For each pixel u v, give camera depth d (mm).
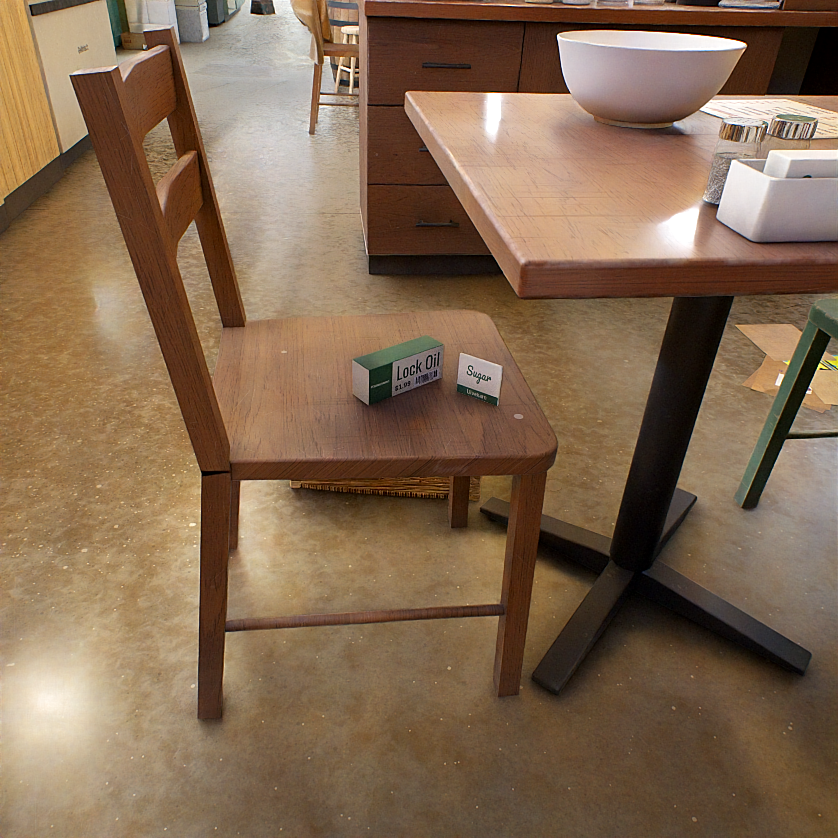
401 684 1093
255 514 1407
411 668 1118
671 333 1011
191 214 910
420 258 2479
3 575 1252
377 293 2352
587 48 892
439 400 930
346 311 2224
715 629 1185
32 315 2109
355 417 887
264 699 1063
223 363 988
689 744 1031
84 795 939
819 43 2634
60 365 1870
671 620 1222
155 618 1183
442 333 1097
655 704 1083
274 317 2167
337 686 1086
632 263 535
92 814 919
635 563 1219
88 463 1525
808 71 2693
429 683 1096
